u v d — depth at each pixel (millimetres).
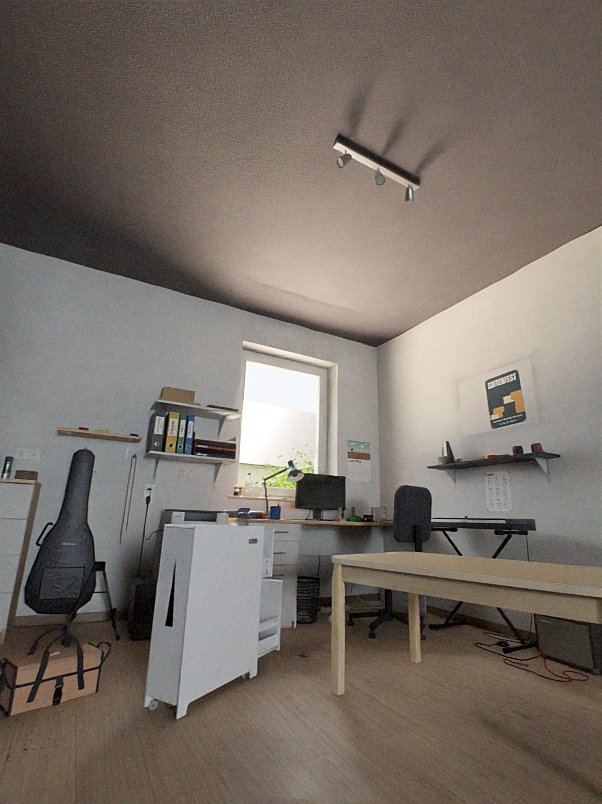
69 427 2983
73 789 1072
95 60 1778
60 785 1085
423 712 1601
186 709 1510
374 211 2628
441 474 3537
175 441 3040
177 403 3116
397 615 2803
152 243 3012
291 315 4026
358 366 4494
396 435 4144
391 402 4299
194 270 3333
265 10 1582
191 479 3326
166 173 2382
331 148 2186
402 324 4131
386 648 2410
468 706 1662
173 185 2469
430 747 1347
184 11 1592
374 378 4568
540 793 1116
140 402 3273
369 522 3265
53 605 2559
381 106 1949
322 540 3643
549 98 1874
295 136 2123
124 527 3005
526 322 3039
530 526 2589
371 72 1798
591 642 2066
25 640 2292
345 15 1590
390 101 1923
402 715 1571
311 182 2416
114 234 2924
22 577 2597
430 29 1625
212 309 3785
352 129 2073
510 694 1788
